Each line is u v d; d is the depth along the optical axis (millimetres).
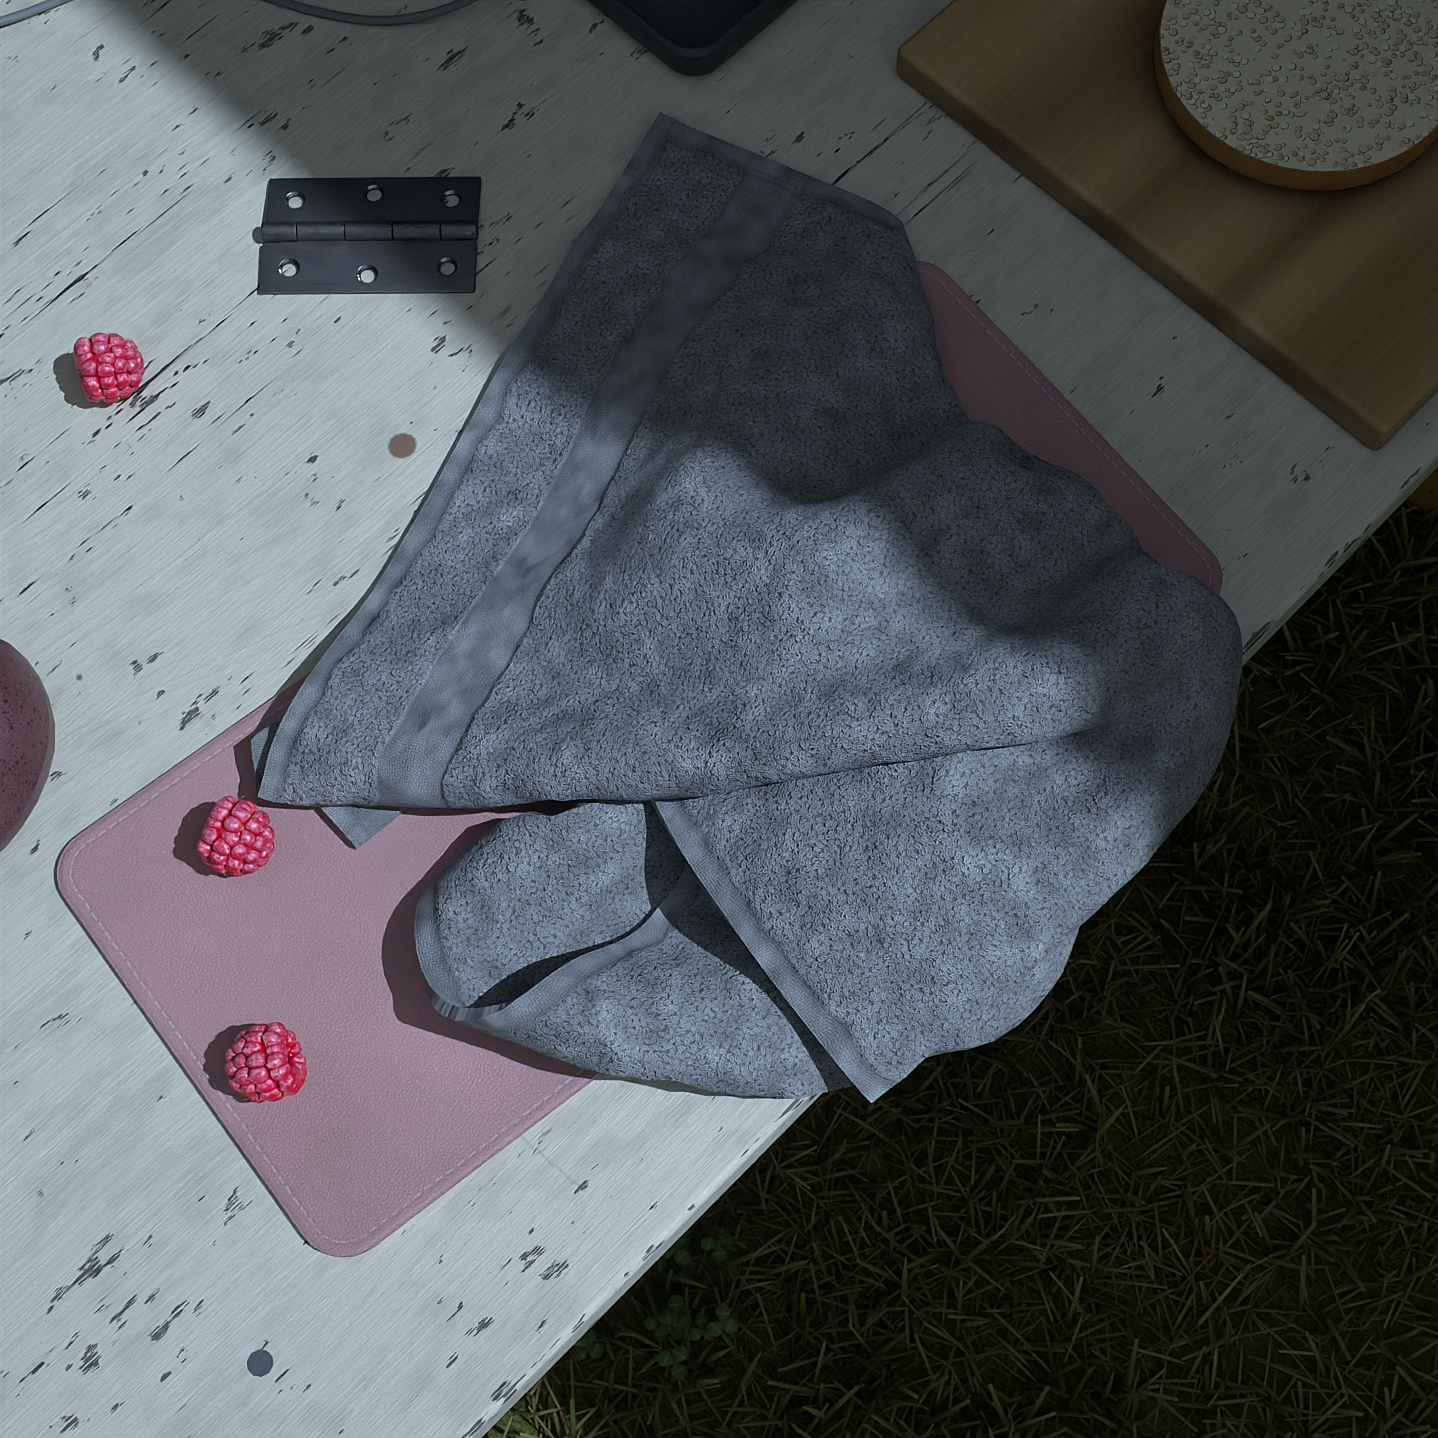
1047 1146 1448
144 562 786
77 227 833
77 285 825
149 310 820
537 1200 706
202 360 813
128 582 783
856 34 854
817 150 836
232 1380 690
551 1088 715
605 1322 1417
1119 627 686
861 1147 1451
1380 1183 1435
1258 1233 1426
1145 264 810
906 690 685
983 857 689
